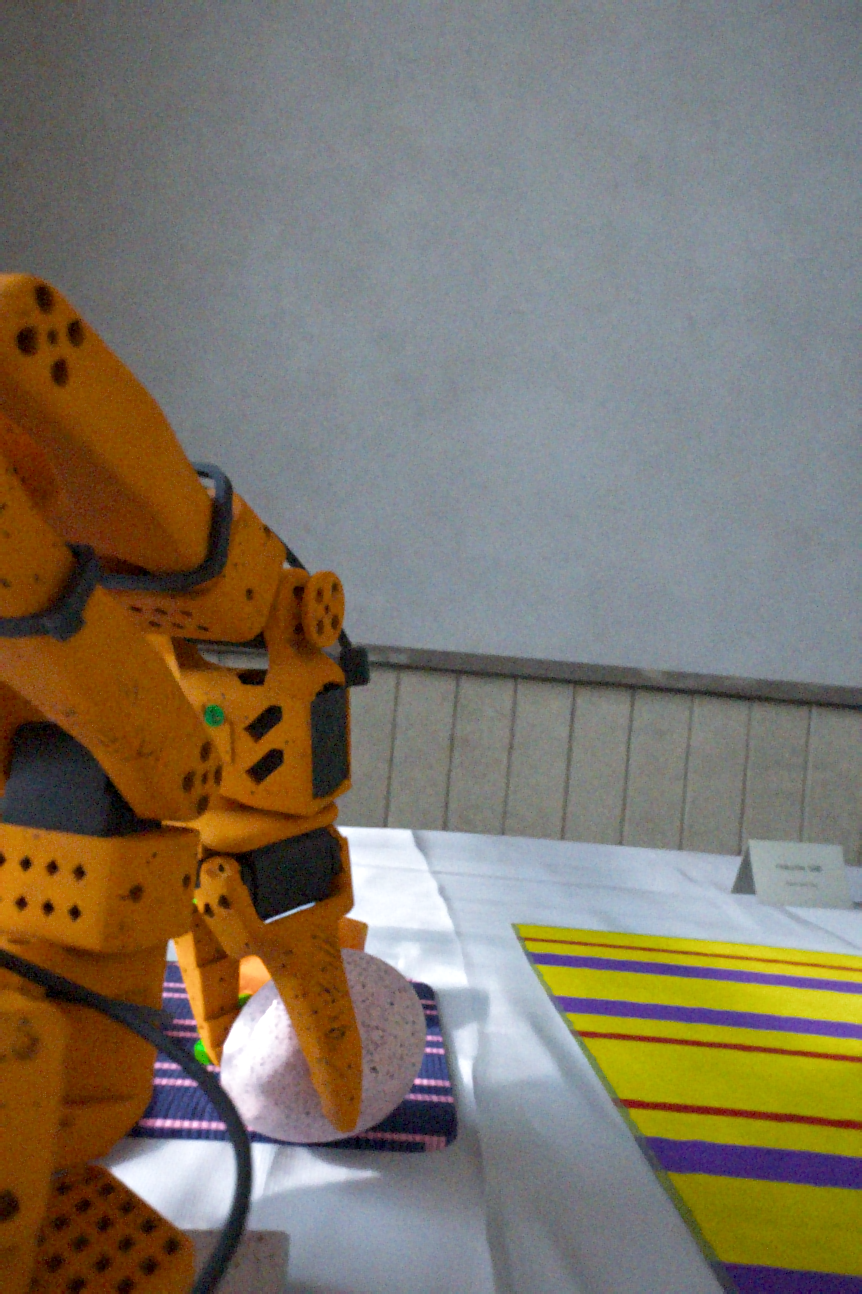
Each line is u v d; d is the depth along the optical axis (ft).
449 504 6.244
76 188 6.145
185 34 6.180
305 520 6.201
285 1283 0.975
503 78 6.270
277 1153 1.296
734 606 6.328
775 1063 1.768
